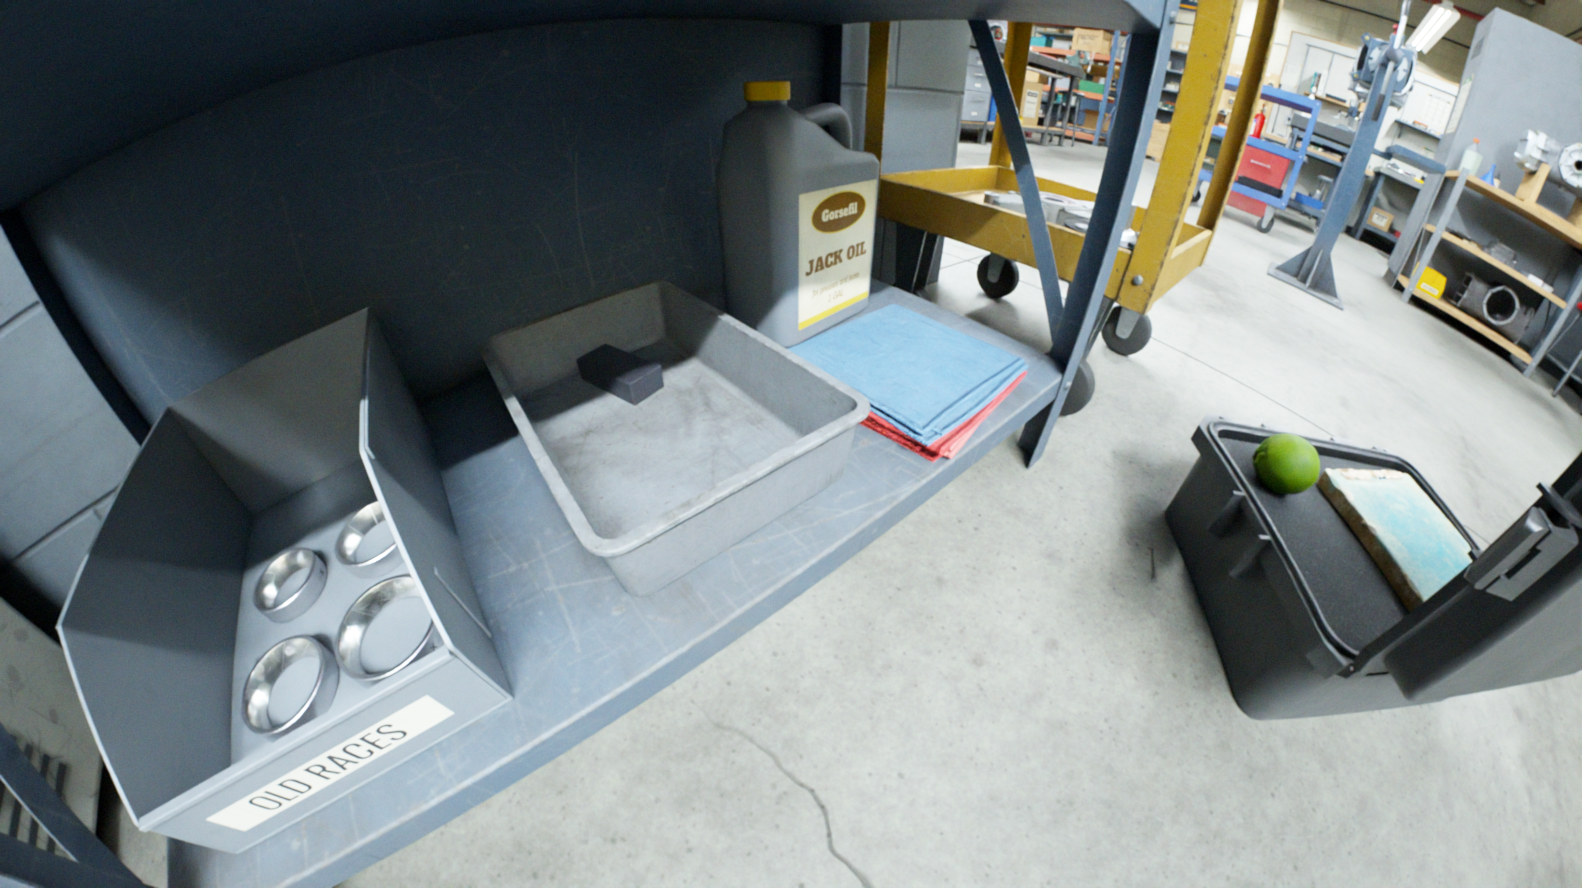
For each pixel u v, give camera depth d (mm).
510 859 276
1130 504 541
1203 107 325
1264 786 283
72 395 210
